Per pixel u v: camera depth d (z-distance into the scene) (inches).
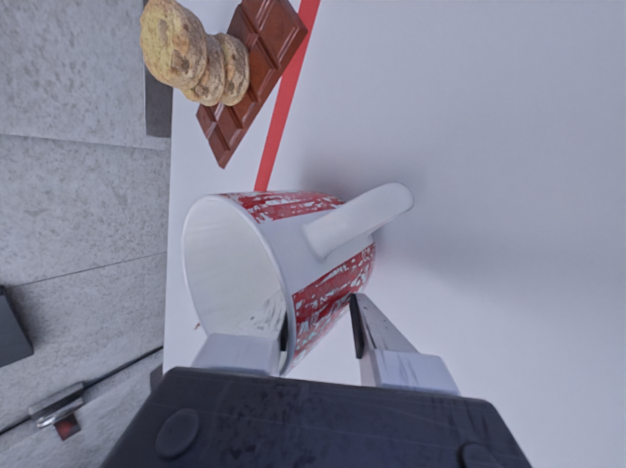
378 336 2.75
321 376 7.76
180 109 10.93
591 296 3.39
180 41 5.30
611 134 3.01
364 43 4.85
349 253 3.72
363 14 4.75
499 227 3.94
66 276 21.87
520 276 3.88
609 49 2.90
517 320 4.02
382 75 4.73
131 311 30.20
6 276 18.55
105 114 15.39
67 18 12.14
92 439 35.81
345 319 6.60
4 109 12.33
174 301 17.42
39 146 15.81
